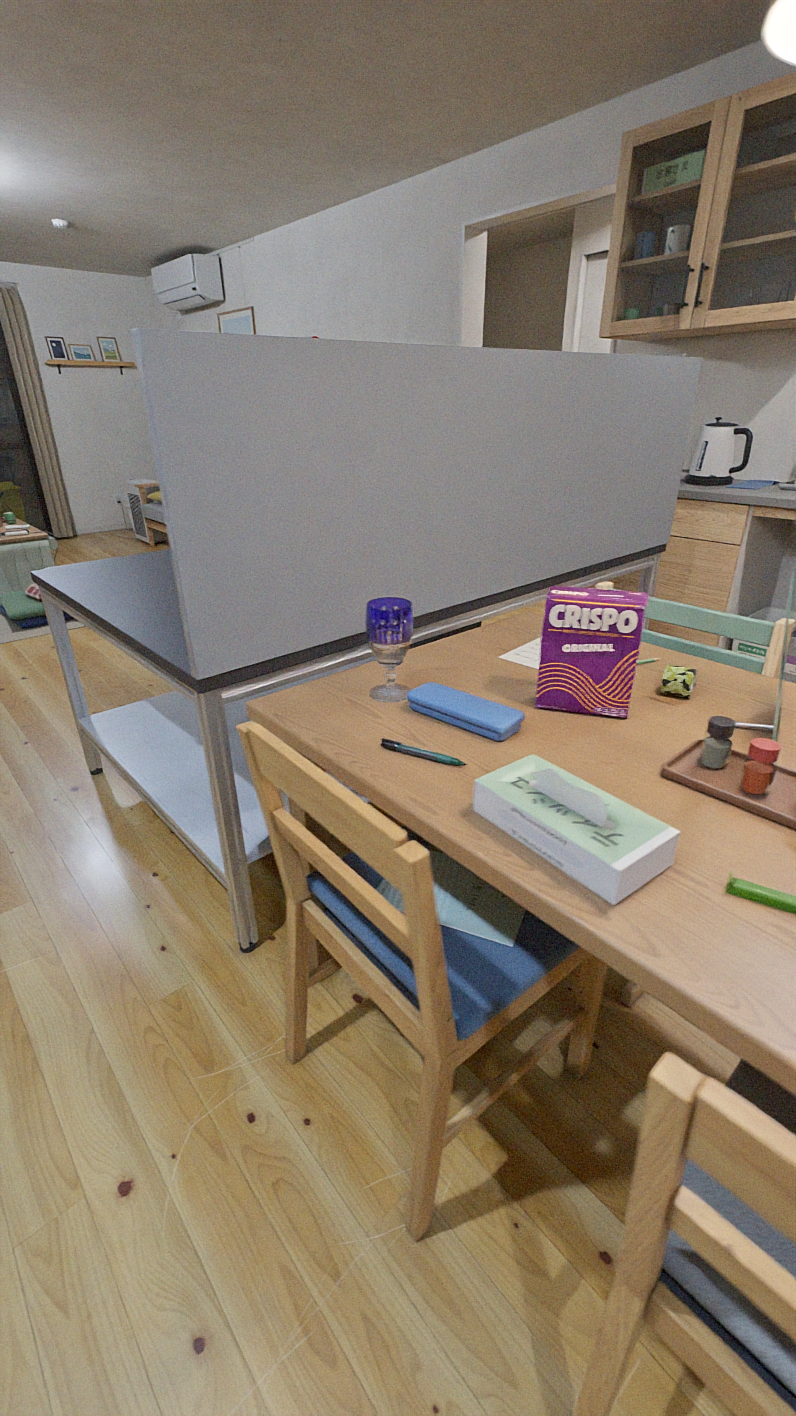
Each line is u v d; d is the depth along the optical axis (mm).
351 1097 1222
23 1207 1069
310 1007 1403
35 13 2021
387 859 724
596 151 2741
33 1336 925
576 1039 1213
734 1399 598
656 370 1845
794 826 816
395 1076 1258
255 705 1180
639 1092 1224
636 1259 601
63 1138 1166
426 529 1450
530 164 2974
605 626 1045
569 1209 1052
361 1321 931
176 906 1690
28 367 5700
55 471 6064
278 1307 946
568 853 738
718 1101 429
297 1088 1240
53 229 4468
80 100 2585
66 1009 1410
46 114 2709
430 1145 926
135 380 6415
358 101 2611
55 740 2537
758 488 2412
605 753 1002
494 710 1071
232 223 4344
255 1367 890
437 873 1148
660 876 745
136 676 3120
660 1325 645
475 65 2350
